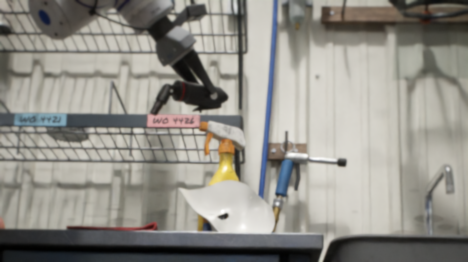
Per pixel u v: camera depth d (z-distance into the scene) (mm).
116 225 1910
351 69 2012
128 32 2038
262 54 2030
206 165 1941
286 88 2005
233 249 1225
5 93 2023
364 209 1914
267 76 2015
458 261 1218
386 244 1226
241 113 1987
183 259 1235
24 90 2028
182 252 1257
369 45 2027
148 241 1224
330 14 2011
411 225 1904
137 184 1954
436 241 1224
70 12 1254
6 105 2015
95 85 2020
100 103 2011
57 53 2051
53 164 1972
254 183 1944
